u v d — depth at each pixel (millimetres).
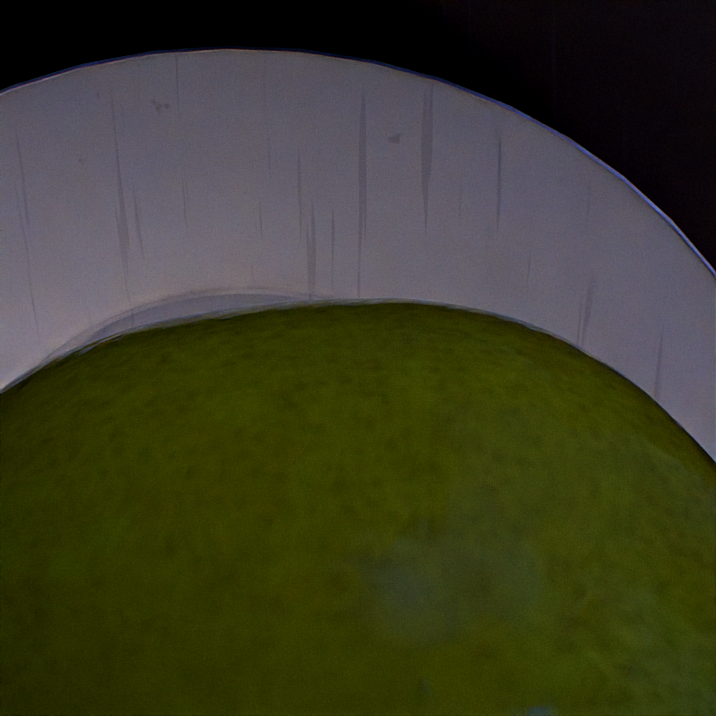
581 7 269
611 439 86
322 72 253
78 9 266
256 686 72
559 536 79
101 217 268
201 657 73
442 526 78
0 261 271
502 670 74
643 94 276
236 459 80
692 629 79
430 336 92
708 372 281
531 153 260
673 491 85
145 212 269
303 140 260
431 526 77
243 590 75
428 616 74
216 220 271
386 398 84
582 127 279
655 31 271
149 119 257
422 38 271
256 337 92
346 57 250
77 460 82
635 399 93
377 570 76
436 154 261
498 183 264
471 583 76
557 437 84
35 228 268
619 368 283
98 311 283
